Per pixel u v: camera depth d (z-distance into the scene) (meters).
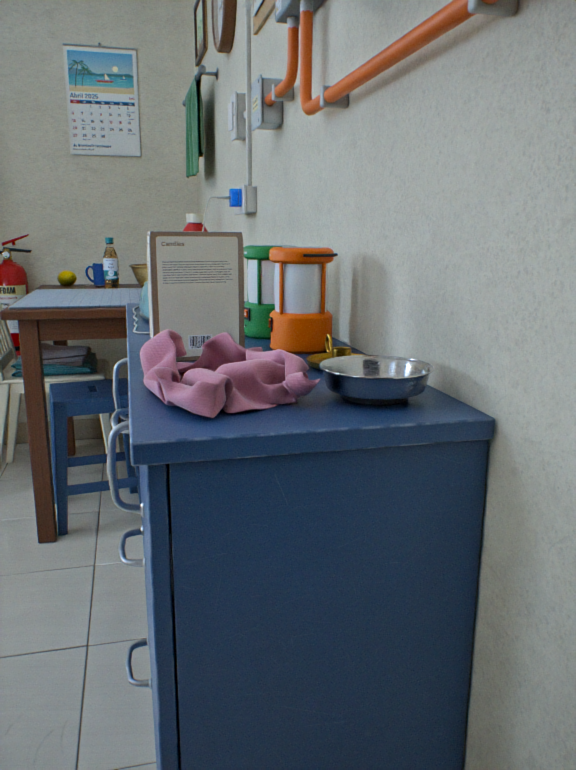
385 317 0.890
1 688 1.428
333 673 0.657
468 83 0.649
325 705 0.663
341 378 0.651
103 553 2.031
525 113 0.561
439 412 0.640
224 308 0.890
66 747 1.265
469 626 0.685
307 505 0.607
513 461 0.606
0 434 2.416
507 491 0.618
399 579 0.650
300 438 0.579
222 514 0.588
